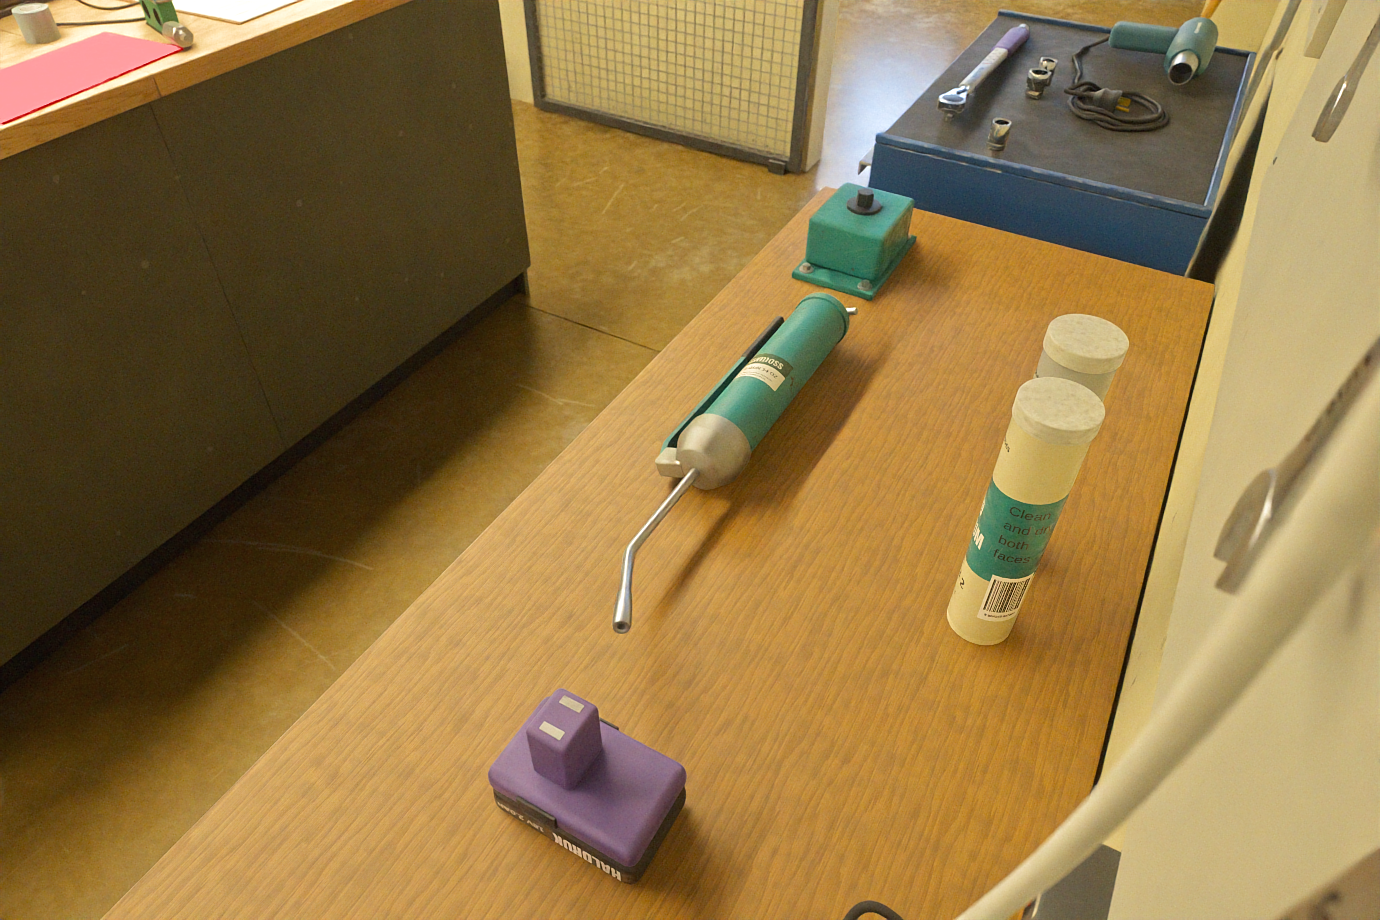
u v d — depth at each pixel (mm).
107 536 1733
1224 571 278
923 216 1287
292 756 671
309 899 596
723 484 860
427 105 2076
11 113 1335
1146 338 1074
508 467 2173
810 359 960
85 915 1418
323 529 2020
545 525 843
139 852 1491
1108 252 1258
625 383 2415
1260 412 508
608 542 829
